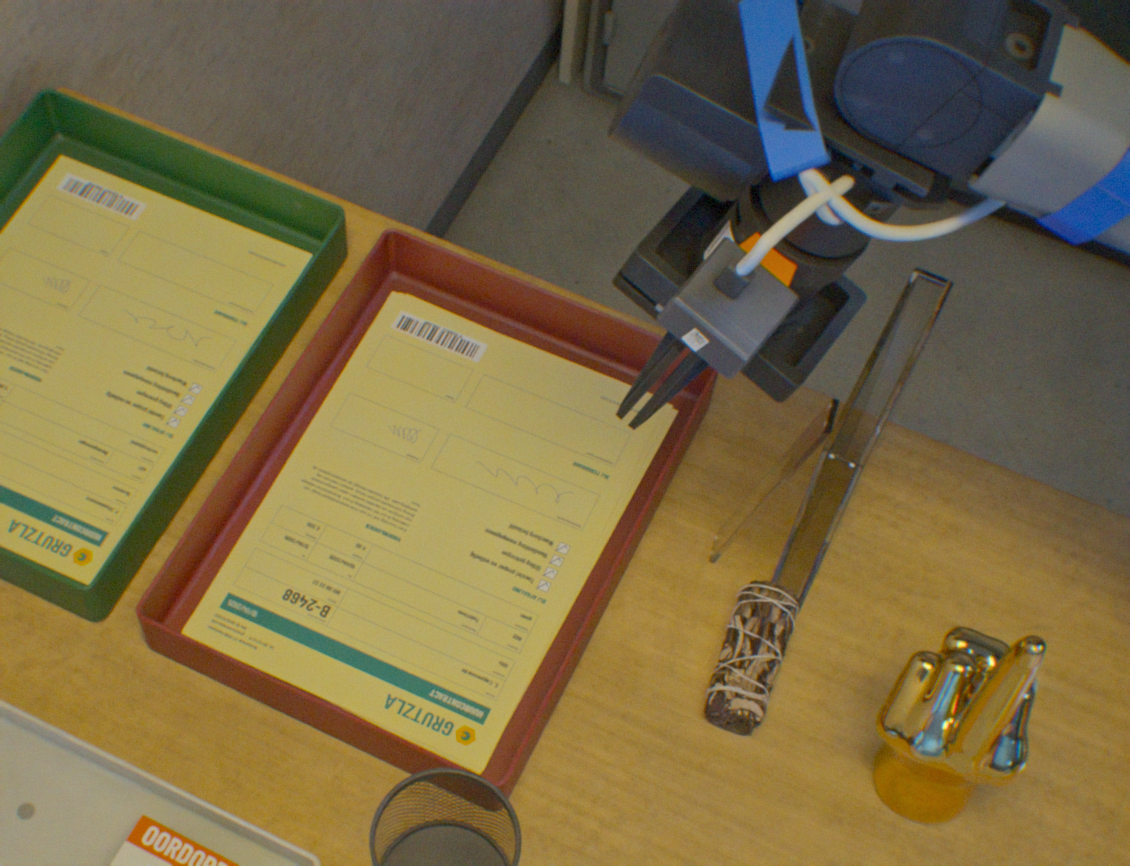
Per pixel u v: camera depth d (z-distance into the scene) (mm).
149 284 1184
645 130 700
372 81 1900
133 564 1066
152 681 1046
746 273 688
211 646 1051
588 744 1030
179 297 1179
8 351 1155
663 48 684
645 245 778
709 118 684
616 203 2439
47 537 1088
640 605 1075
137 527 1047
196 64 1491
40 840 994
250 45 1575
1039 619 1074
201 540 1065
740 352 701
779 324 711
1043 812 1013
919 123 656
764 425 1140
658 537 1098
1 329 1164
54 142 1245
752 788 1018
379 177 2053
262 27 1582
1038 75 628
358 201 2020
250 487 1107
